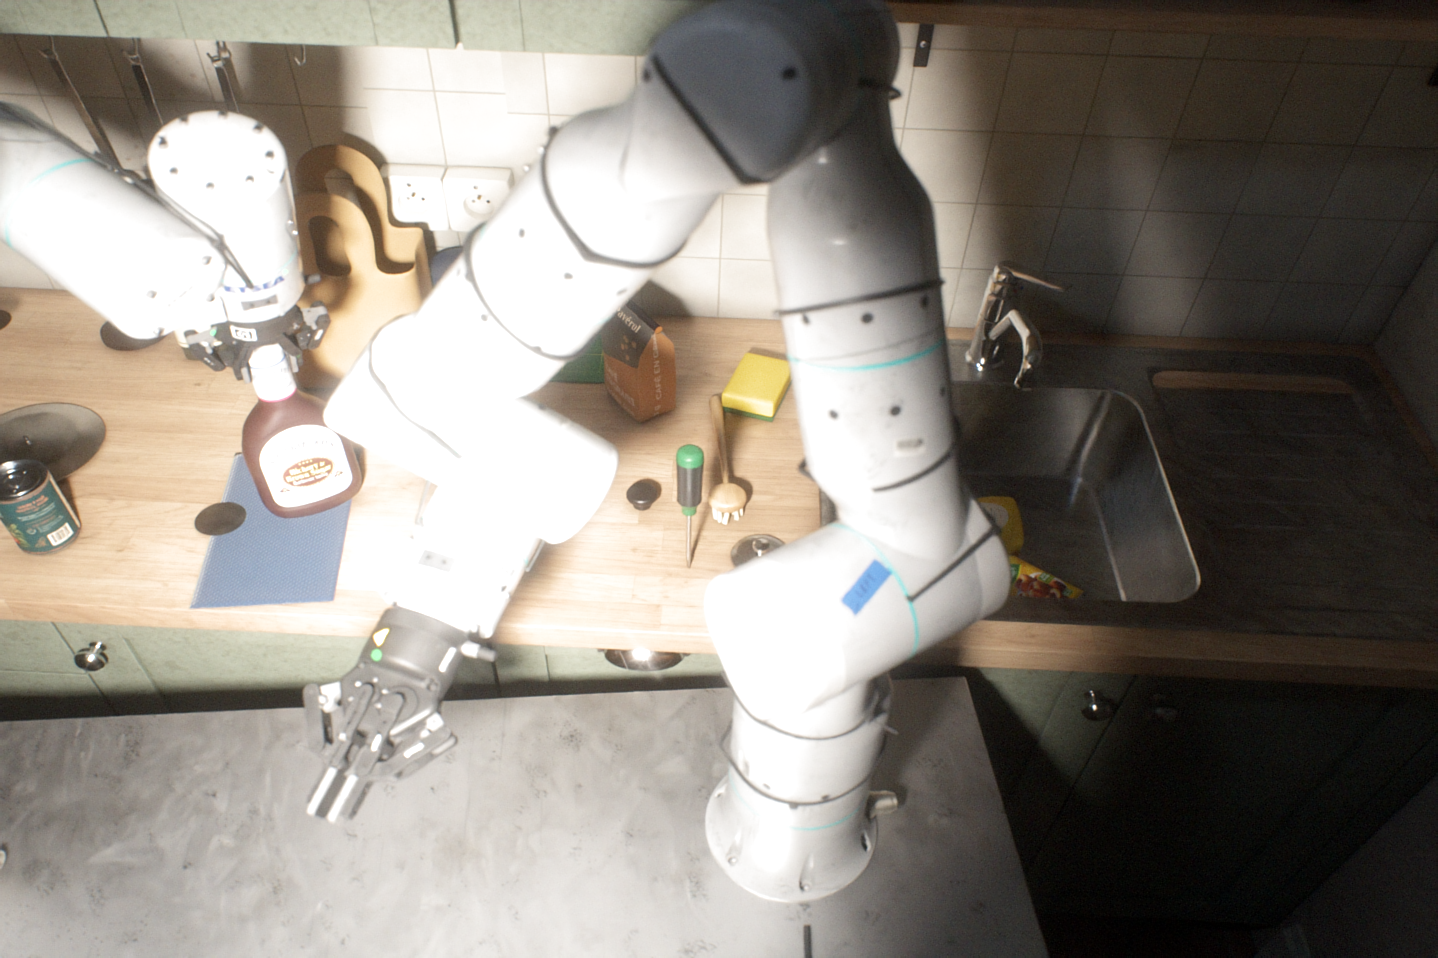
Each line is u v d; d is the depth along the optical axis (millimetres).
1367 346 1619
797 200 687
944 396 748
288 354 1182
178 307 896
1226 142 1397
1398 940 1487
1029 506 1606
